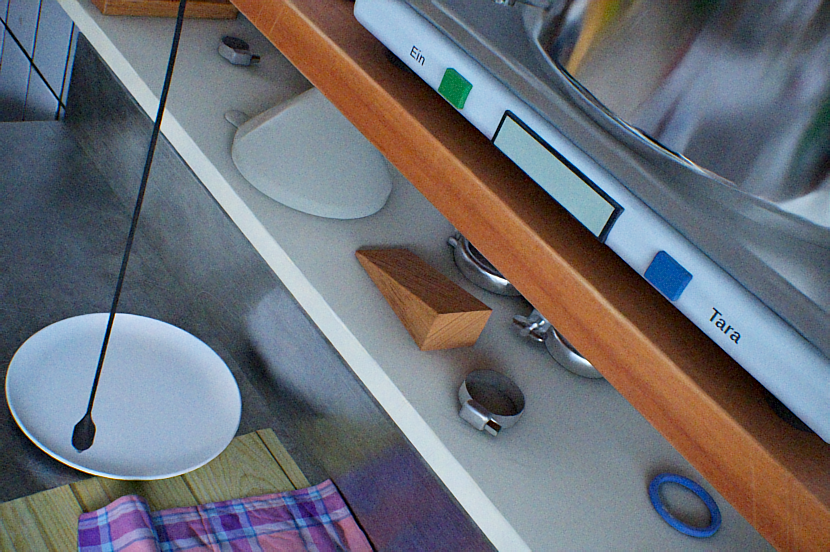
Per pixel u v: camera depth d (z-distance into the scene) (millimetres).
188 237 1295
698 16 379
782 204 393
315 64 543
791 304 374
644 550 605
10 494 980
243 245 1195
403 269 729
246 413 1185
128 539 957
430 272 735
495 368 698
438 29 499
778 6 361
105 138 1439
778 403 391
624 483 649
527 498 604
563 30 432
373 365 656
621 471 657
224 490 1079
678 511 646
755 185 392
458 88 472
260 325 1192
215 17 993
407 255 759
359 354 666
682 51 387
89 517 984
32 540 947
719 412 382
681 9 383
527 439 649
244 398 1204
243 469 1112
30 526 958
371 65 524
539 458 638
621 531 611
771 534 372
